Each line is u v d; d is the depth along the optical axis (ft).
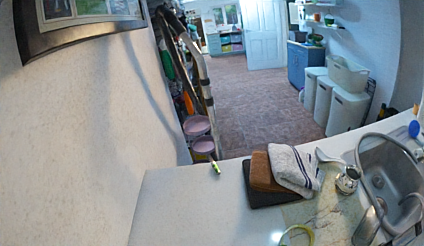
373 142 1.400
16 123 0.414
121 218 1.163
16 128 0.412
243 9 10.322
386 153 1.391
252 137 6.455
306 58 7.126
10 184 0.303
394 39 2.043
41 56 0.556
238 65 14.960
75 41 0.794
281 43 11.698
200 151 4.131
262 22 10.831
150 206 1.434
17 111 0.424
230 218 1.232
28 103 0.506
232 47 19.136
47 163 0.601
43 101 0.624
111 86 1.432
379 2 2.171
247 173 1.506
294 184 1.202
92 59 1.134
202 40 31.477
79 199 0.780
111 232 0.966
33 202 0.418
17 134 0.415
